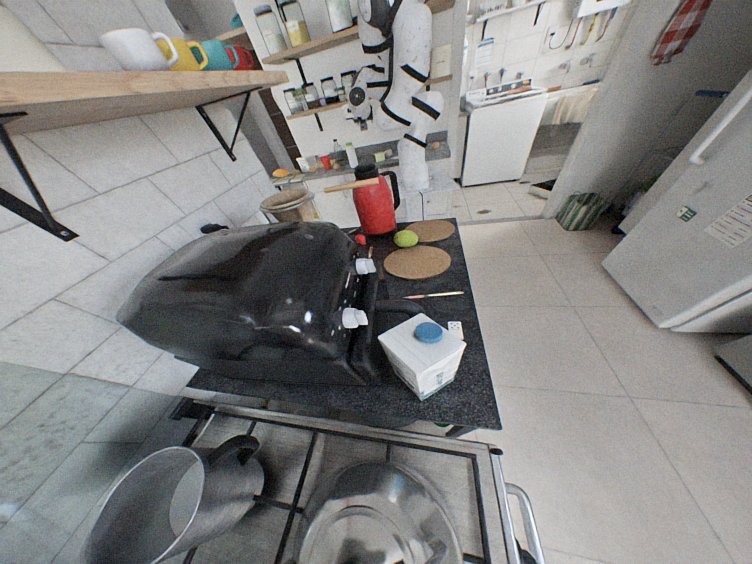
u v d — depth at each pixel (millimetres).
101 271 375
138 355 421
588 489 813
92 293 365
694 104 1330
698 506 739
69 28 346
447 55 1176
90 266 363
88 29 366
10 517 290
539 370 1137
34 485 308
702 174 917
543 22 2097
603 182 1751
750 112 778
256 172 723
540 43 2204
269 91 2837
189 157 519
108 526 266
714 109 1336
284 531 300
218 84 354
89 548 245
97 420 367
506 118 2265
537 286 1526
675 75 1247
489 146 2490
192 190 524
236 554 319
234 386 473
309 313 237
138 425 419
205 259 296
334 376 350
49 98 194
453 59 1308
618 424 927
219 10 2324
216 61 407
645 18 1102
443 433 1022
